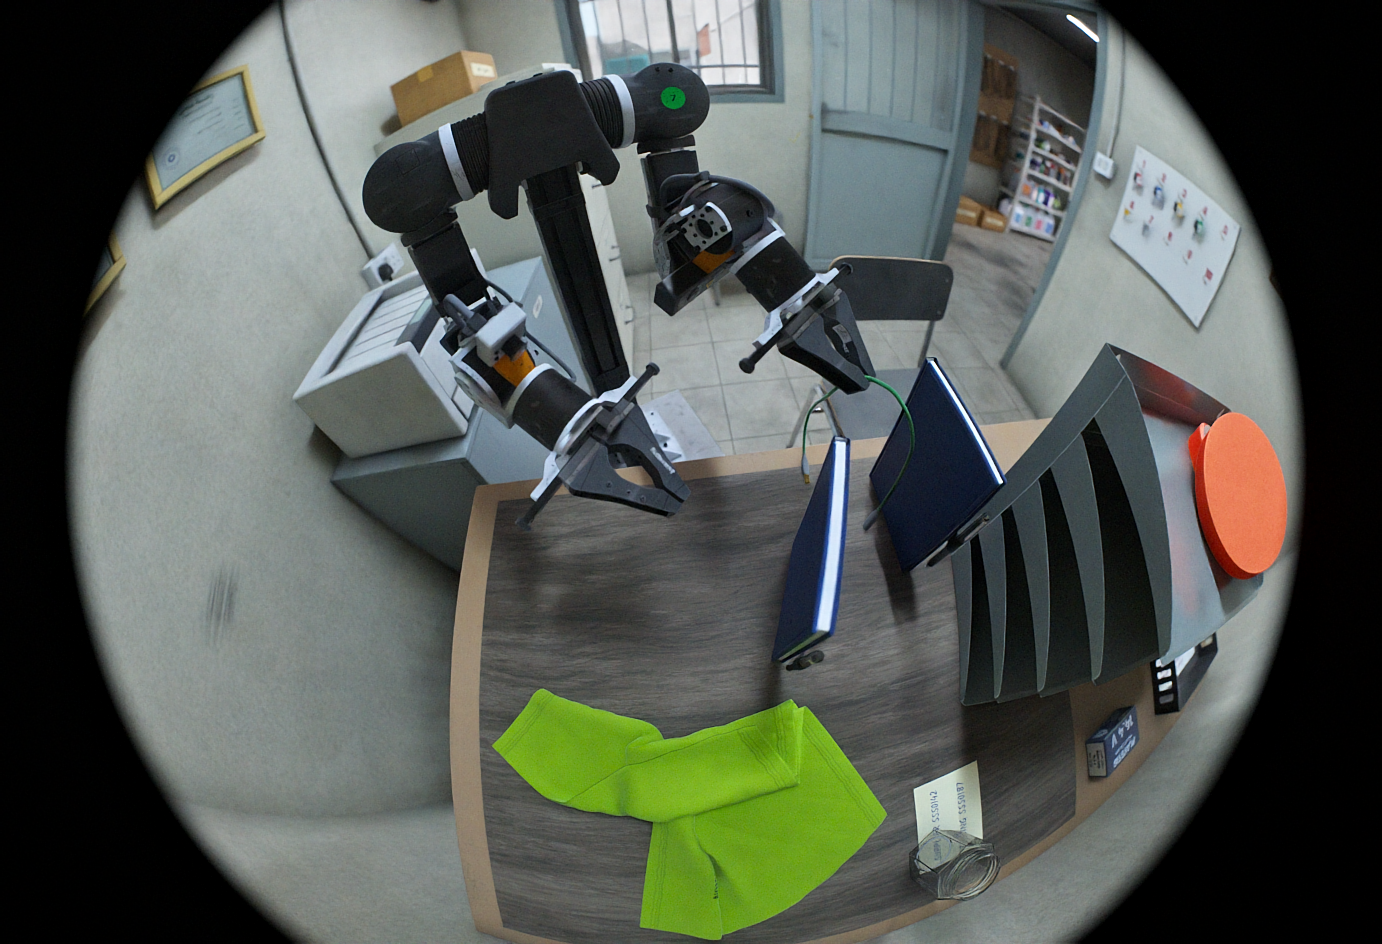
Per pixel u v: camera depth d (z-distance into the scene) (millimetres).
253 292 378
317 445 617
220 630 267
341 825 298
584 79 1224
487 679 391
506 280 1011
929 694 333
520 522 269
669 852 259
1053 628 225
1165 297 470
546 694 371
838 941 161
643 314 2014
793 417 1521
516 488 546
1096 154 490
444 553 1006
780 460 530
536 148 286
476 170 280
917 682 344
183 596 200
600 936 191
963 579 379
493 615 439
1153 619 138
